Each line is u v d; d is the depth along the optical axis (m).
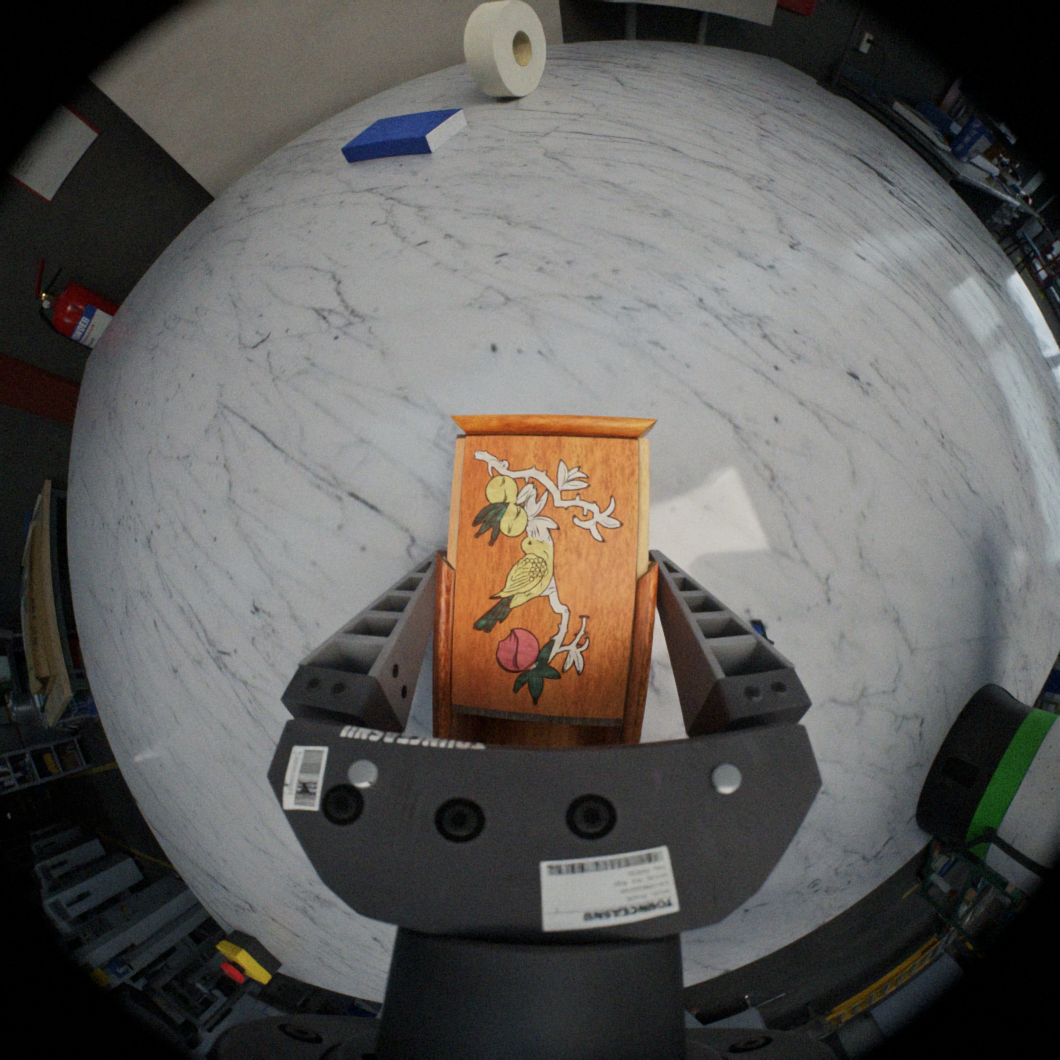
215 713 0.213
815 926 0.122
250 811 0.202
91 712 0.635
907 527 0.157
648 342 0.192
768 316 0.182
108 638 0.251
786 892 0.139
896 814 0.129
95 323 0.401
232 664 0.212
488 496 0.135
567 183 0.212
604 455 0.131
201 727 0.215
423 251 0.220
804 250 0.181
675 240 0.195
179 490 0.236
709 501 0.180
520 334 0.202
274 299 0.240
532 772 0.054
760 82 0.205
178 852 0.217
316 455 0.214
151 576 0.237
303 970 0.179
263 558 0.214
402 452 0.205
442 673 0.130
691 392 0.186
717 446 0.182
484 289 0.209
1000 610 0.127
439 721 0.128
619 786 0.050
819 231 0.180
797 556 0.170
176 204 0.391
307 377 0.222
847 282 0.174
